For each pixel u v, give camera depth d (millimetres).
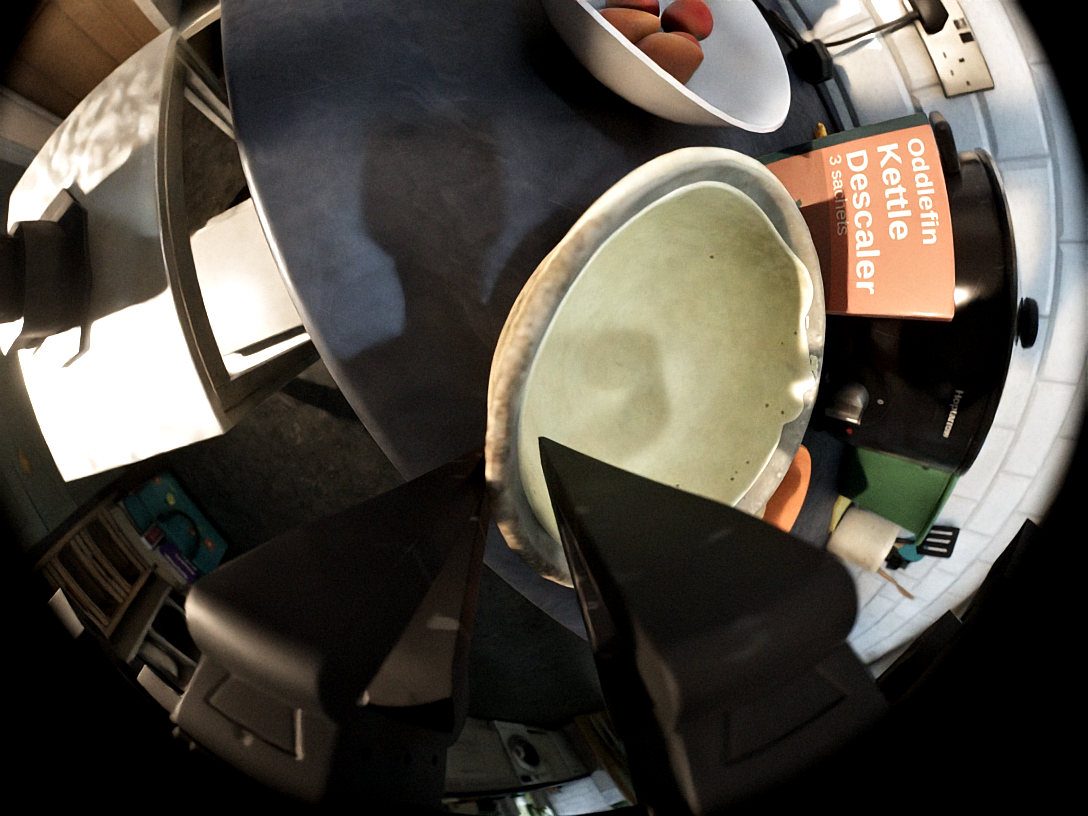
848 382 159
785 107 106
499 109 126
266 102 94
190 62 187
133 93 124
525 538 54
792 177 135
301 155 102
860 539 288
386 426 115
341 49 103
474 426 126
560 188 136
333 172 107
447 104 120
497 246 128
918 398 101
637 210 61
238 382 242
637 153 148
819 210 120
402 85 113
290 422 844
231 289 590
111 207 133
